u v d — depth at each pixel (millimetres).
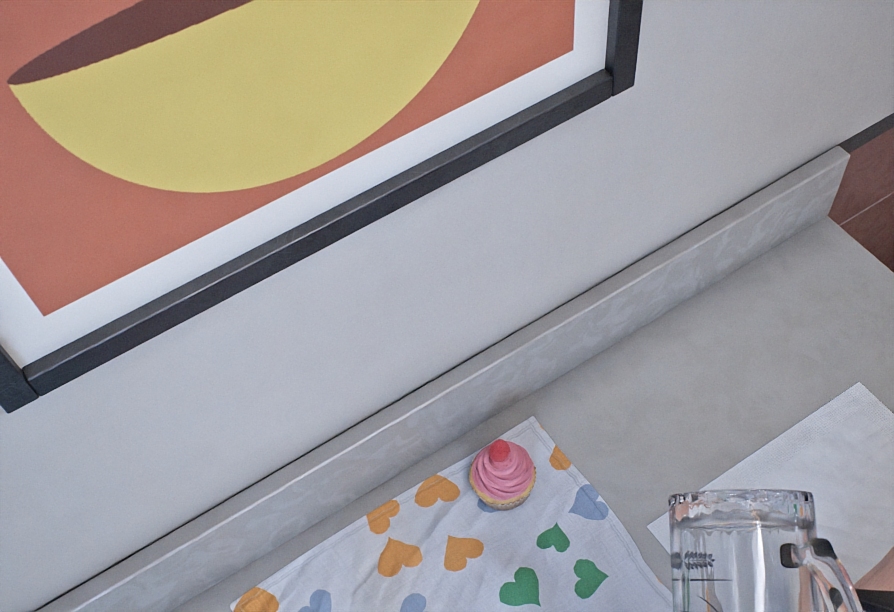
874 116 1071
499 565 921
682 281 1043
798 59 898
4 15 454
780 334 1052
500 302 909
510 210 813
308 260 716
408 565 938
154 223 593
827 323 1055
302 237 659
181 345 704
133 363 690
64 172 532
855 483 951
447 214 769
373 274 771
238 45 536
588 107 732
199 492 853
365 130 636
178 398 745
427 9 593
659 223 972
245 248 652
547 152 785
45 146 514
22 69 477
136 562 854
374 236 739
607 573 919
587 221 893
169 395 737
